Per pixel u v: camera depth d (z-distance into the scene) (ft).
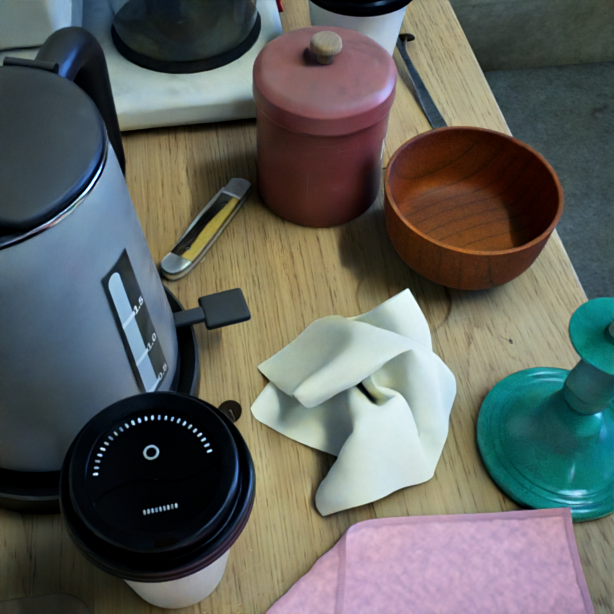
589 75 6.843
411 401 1.667
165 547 1.208
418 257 1.859
